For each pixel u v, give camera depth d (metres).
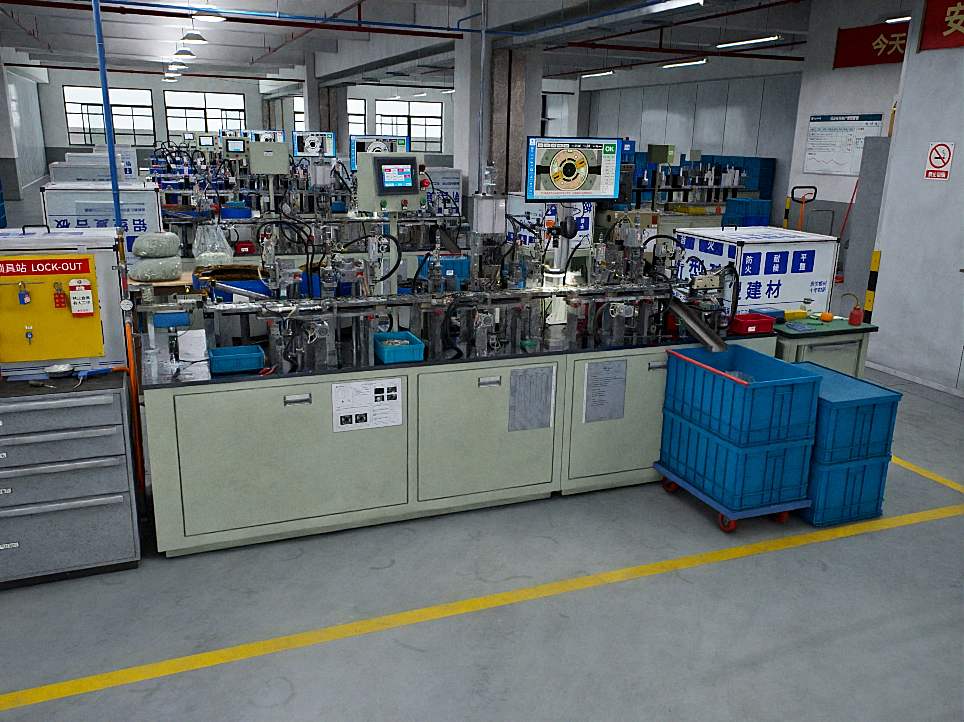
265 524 3.550
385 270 7.130
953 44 5.806
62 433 3.102
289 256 6.794
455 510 3.925
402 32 10.479
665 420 4.140
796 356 4.485
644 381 4.106
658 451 4.251
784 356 4.430
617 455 4.159
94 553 3.283
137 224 5.730
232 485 3.447
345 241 7.551
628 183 10.824
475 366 3.732
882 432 3.896
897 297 6.409
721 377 3.683
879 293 6.563
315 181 6.948
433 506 3.834
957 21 5.771
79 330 3.348
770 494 3.753
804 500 3.830
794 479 3.786
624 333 4.247
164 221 6.115
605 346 3.972
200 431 3.340
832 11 11.516
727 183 12.997
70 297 3.293
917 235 6.203
